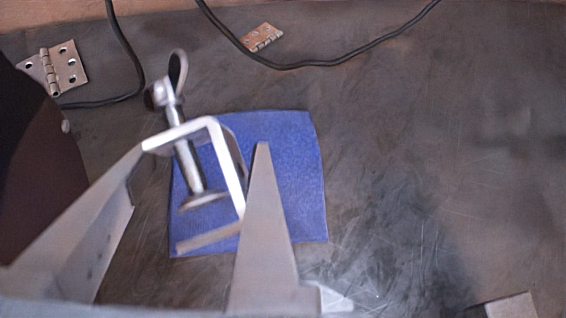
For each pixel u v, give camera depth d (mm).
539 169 426
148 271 343
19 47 457
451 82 475
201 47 472
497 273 364
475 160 424
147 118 419
